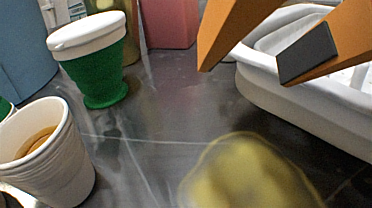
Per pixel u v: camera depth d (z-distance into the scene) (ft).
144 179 0.454
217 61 0.209
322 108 0.339
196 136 0.551
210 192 0.410
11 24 0.687
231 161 0.469
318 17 0.866
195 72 0.838
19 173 0.260
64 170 0.326
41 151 0.274
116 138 0.573
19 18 0.712
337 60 0.181
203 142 0.531
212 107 0.644
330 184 0.367
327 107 0.328
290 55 0.253
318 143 0.469
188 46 1.034
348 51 0.167
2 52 0.687
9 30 0.685
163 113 0.645
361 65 0.346
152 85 0.790
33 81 0.854
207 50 0.193
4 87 0.730
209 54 0.195
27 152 0.391
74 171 0.354
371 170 0.374
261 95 0.455
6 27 0.674
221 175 0.442
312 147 0.463
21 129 0.383
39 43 0.856
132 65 0.965
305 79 0.239
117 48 0.614
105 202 0.406
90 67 0.575
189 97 0.700
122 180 0.455
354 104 0.240
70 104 0.750
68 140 0.336
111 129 0.607
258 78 0.439
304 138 0.492
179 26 0.972
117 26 0.563
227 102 0.657
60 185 0.325
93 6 0.733
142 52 1.088
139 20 1.610
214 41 0.170
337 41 0.180
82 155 0.388
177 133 0.568
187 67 0.882
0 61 0.693
